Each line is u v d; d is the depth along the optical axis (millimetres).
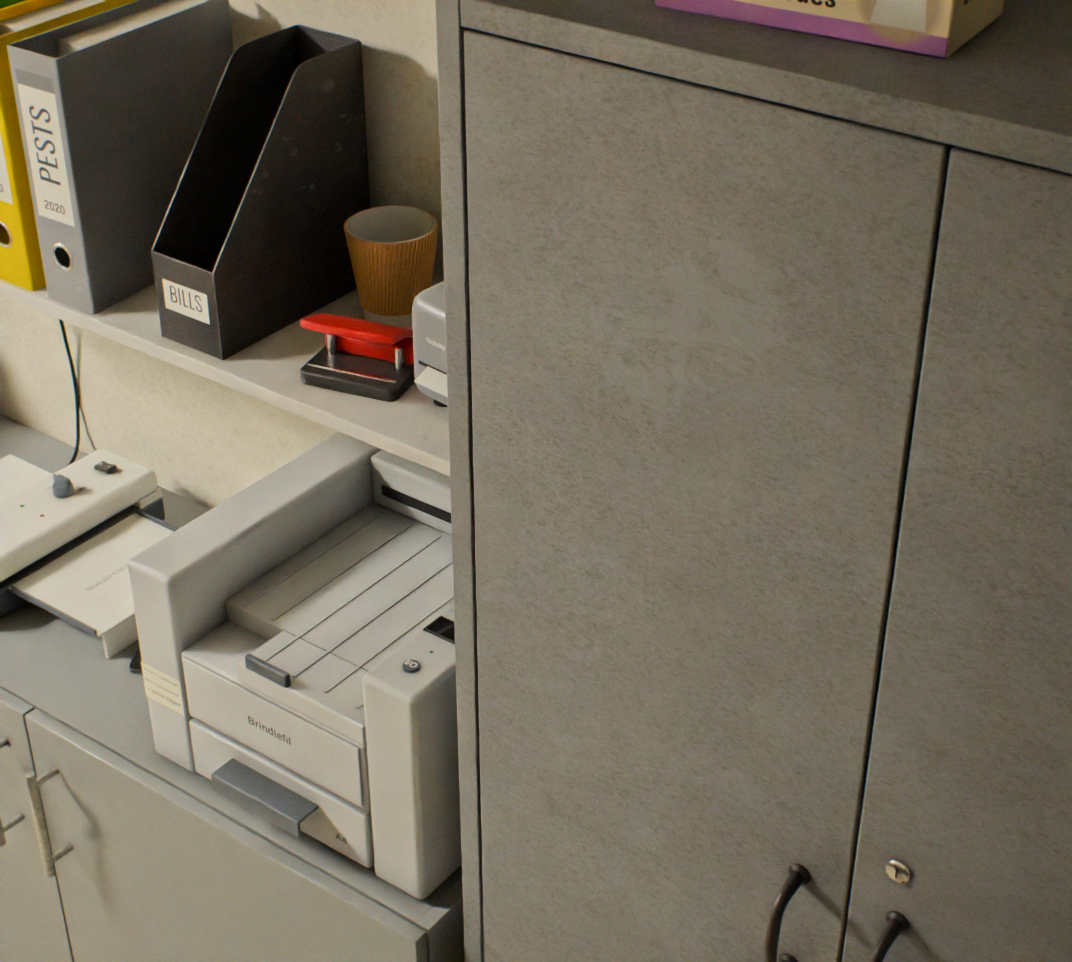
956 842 1392
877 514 1296
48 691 2201
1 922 2487
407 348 1869
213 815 2017
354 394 1858
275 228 1923
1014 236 1132
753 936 1590
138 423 2581
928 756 1370
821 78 1167
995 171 1120
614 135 1288
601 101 1281
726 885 1581
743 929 1594
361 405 1842
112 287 2026
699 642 1466
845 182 1189
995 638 1282
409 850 1861
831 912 1514
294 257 1964
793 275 1248
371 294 1966
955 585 1282
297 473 2096
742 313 1289
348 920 1920
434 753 1809
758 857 1539
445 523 2102
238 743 1980
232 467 2490
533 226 1373
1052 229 1115
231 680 1928
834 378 1266
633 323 1356
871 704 1383
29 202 2018
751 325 1289
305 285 1994
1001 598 1263
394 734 1785
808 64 1190
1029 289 1142
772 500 1351
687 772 1546
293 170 1916
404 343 1877
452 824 1889
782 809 1494
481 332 1459
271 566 2050
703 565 1424
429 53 1934
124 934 2267
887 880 1457
